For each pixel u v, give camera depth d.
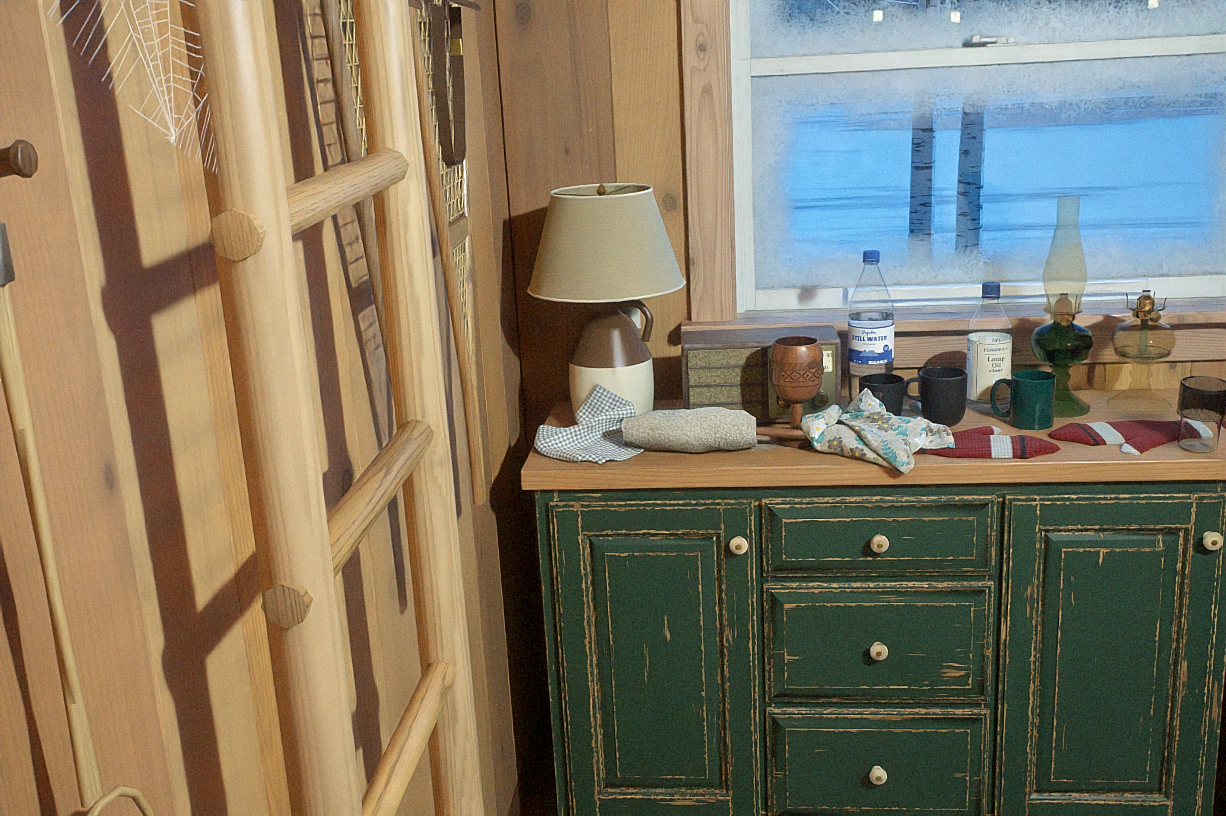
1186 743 2.355
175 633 1.120
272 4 1.381
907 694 2.382
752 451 2.360
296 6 1.455
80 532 0.967
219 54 0.904
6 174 0.772
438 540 1.458
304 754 1.060
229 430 1.243
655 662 2.407
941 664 2.354
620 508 2.324
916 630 2.340
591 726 2.456
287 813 1.375
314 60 1.511
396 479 1.276
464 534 2.230
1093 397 2.576
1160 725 2.356
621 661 2.413
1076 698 2.350
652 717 2.440
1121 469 2.220
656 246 2.407
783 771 2.449
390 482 1.260
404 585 1.846
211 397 1.205
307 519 1.010
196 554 1.165
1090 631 2.311
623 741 2.461
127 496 1.040
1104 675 2.333
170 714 1.108
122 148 1.045
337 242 1.579
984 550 2.289
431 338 1.400
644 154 2.644
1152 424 2.360
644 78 2.601
